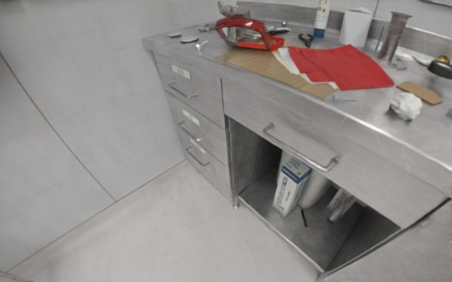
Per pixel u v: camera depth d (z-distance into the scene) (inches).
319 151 14.48
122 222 42.16
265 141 33.79
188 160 46.78
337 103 10.92
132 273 34.08
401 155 8.68
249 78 14.53
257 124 18.74
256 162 35.80
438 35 15.88
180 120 35.86
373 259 15.31
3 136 20.86
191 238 39.45
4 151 21.68
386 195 11.60
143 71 31.41
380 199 12.12
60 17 19.41
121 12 24.10
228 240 38.95
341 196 30.41
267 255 36.36
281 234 31.93
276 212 34.91
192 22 32.33
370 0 19.64
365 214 30.26
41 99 22.62
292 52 16.20
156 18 27.92
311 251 29.38
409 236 11.40
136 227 41.30
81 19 21.22
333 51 16.30
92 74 26.02
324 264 27.71
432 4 15.16
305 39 20.55
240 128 26.49
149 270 34.62
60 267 33.86
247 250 37.29
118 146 35.47
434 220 9.50
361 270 17.39
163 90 36.09
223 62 16.33
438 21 15.57
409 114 9.19
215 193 47.53
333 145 13.18
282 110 15.27
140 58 29.84
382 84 12.65
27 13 16.69
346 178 13.68
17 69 18.83
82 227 38.11
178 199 46.57
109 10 22.92
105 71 27.13
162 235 39.97
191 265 35.43
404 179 10.12
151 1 25.91
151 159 42.91
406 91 12.02
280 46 19.26
